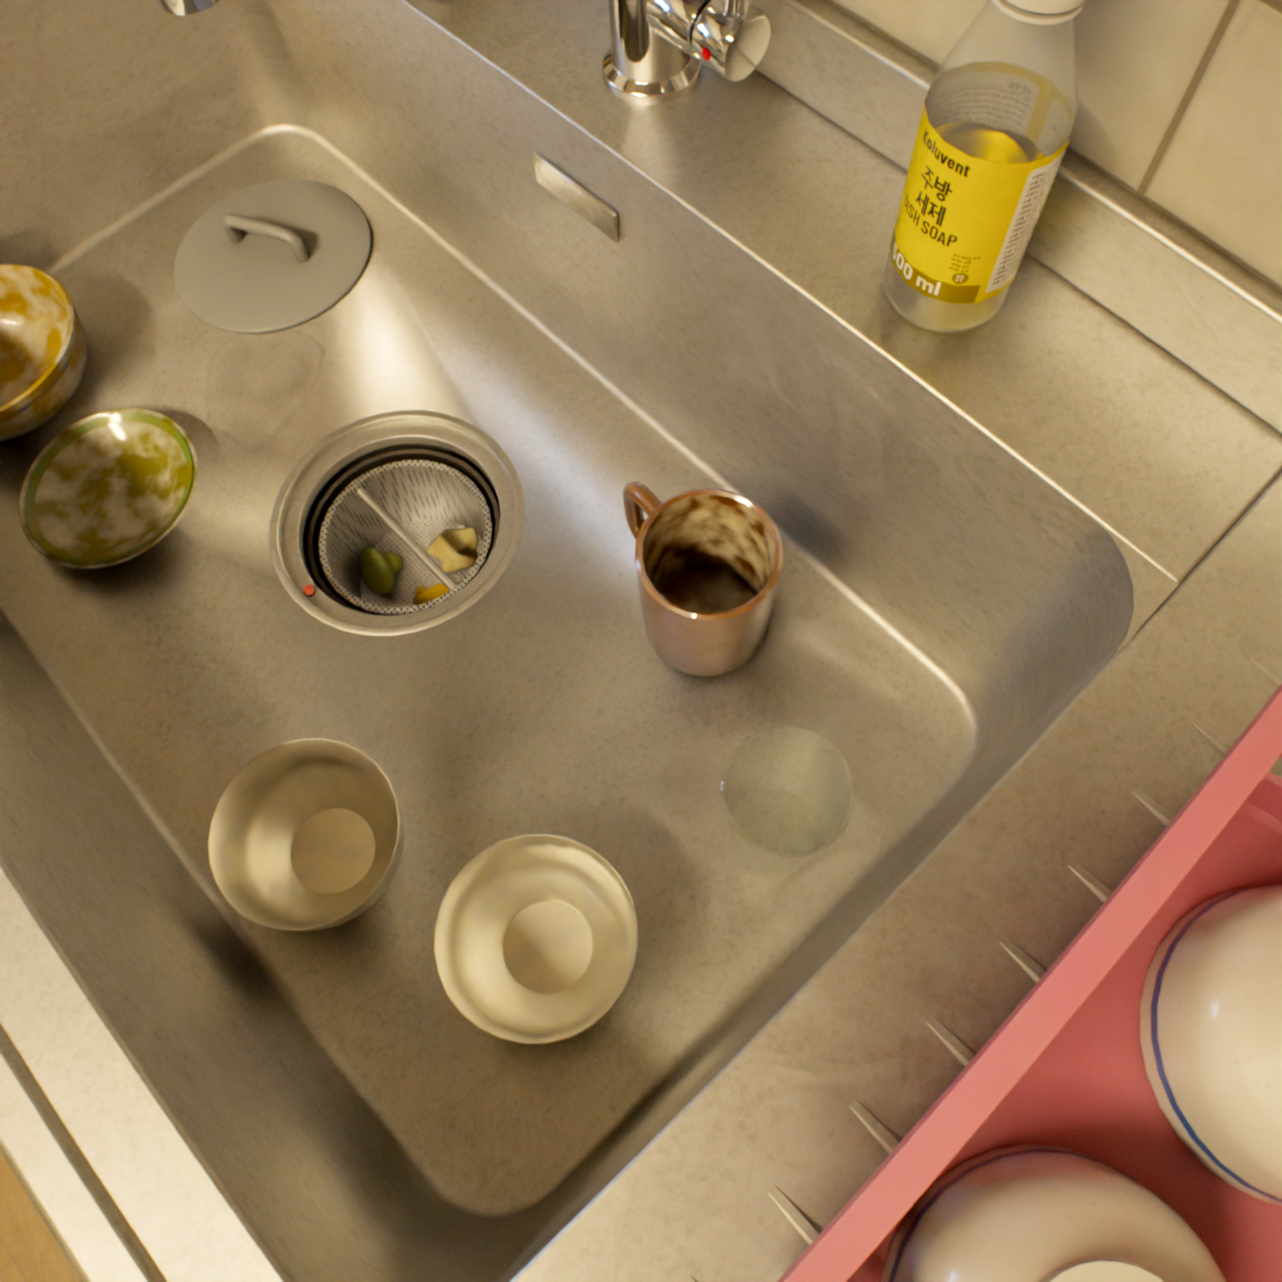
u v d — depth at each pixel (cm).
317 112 78.8
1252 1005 31.1
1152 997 34.7
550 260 65.9
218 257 76.1
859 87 49.7
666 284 57.3
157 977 43.7
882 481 53.8
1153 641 41.1
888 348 47.2
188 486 66.9
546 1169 52.2
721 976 55.5
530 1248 36.9
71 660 64.4
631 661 62.9
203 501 68.6
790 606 63.9
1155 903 27.5
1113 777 39.0
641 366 65.9
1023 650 53.1
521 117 57.2
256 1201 35.9
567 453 68.8
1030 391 46.0
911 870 38.5
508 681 62.7
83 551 65.9
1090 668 44.2
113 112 72.7
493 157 62.6
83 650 64.7
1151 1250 28.4
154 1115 35.6
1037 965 36.3
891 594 60.7
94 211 76.7
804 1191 34.0
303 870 58.3
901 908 37.5
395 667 63.4
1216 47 36.4
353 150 78.4
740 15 46.7
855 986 36.5
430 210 74.9
